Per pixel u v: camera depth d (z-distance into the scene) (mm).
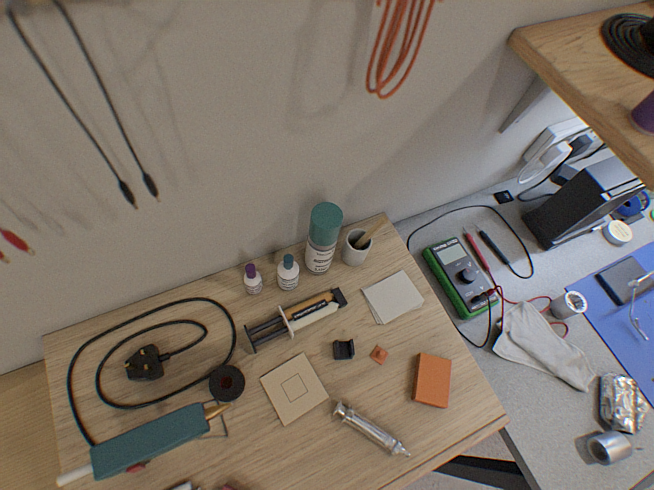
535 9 396
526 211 816
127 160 336
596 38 413
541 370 653
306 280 619
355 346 576
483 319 689
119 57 256
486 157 686
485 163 709
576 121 698
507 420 544
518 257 759
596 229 791
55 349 534
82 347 534
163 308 573
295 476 488
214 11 258
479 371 574
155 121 314
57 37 229
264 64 312
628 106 361
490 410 549
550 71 385
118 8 230
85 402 506
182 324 567
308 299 588
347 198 588
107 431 492
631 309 686
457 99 482
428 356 560
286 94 351
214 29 268
